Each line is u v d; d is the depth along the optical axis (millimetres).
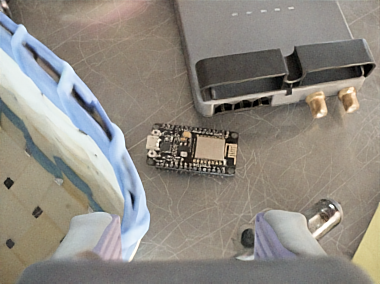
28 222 255
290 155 272
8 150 263
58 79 157
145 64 297
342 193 262
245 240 243
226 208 260
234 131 278
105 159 167
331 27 278
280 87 257
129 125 281
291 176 267
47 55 158
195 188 265
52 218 253
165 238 254
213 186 266
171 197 263
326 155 272
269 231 116
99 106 153
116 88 291
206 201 262
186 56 276
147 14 313
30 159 259
